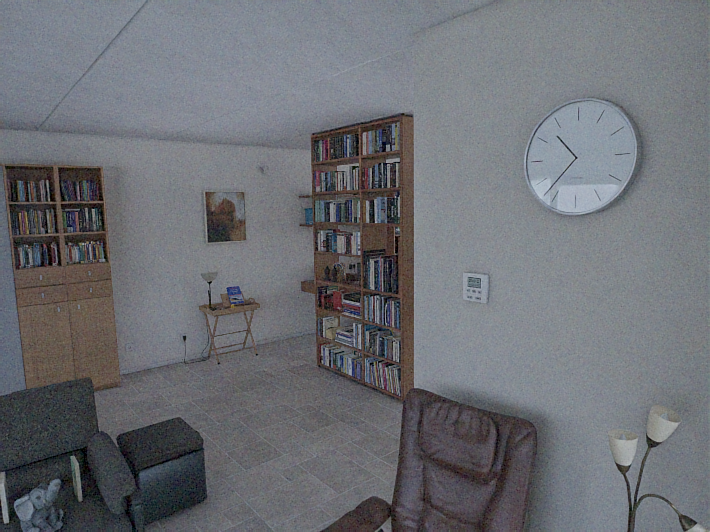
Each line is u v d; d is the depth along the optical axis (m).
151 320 5.519
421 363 2.380
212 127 4.679
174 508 2.856
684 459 1.509
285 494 3.068
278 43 2.311
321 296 5.339
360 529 1.923
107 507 2.314
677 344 1.496
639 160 1.517
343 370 5.156
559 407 1.828
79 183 4.640
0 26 2.008
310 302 6.932
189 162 5.639
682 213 1.453
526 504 1.717
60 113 3.842
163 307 5.594
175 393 4.786
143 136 5.157
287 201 6.538
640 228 1.549
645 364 1.575
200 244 5.812
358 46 2.377
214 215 5.850
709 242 1.406
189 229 5.710
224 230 5.950
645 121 1.507
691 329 1.463
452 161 2.114
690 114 1.412
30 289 4.377
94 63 2.579
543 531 1.930
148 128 4.656
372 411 4.294
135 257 5.347
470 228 2.073
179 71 2.747
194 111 3.890
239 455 3.564
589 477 1.759
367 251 4.704
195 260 5.790
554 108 1.690
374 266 4.594
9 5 1.805
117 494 2.204
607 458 1.701
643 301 1.562
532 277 1.866
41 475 2.433
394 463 3.418
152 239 5.447
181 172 5.590
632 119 1.532
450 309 2.203
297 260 6.726
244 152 6.073
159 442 2.876
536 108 1.787
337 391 4.774
